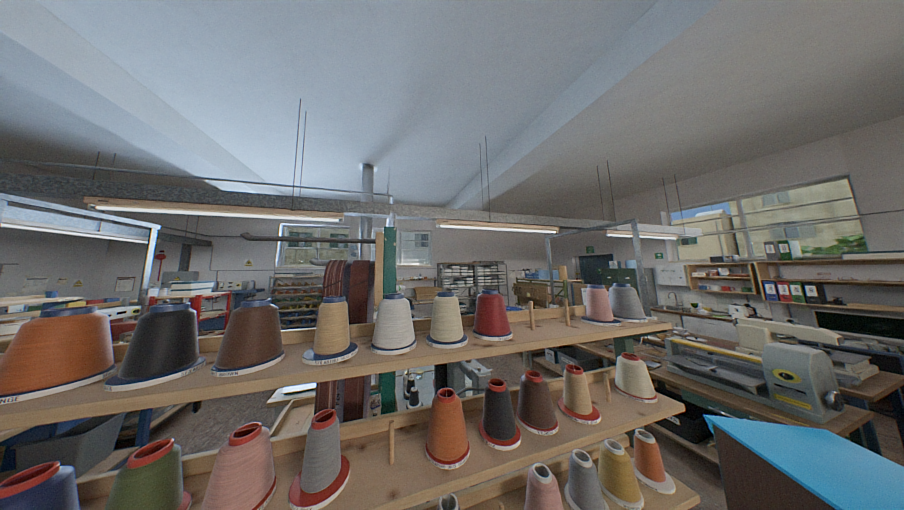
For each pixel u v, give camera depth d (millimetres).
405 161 2797
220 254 4041
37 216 1971
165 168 2912
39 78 1252
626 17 1213
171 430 1770
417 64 1477
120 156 2600
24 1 1071
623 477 396
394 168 2987
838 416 1036
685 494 406
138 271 3670
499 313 361
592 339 379
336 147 2461
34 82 1278
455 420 314
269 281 3968
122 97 1482
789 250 2448
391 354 294
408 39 1316
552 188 3803
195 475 289
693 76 1595
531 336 368
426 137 2294
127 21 1205
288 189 3710
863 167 2203
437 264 5249
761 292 2615
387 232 476
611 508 384
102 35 1275
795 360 1065
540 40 1330
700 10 984
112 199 1361
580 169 3081
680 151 2630
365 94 1724
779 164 2668
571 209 5183
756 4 937
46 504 205
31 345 207
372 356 291
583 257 5463
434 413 321
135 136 1795
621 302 474
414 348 318
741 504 793
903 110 1972
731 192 3029
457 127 2138
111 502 211
